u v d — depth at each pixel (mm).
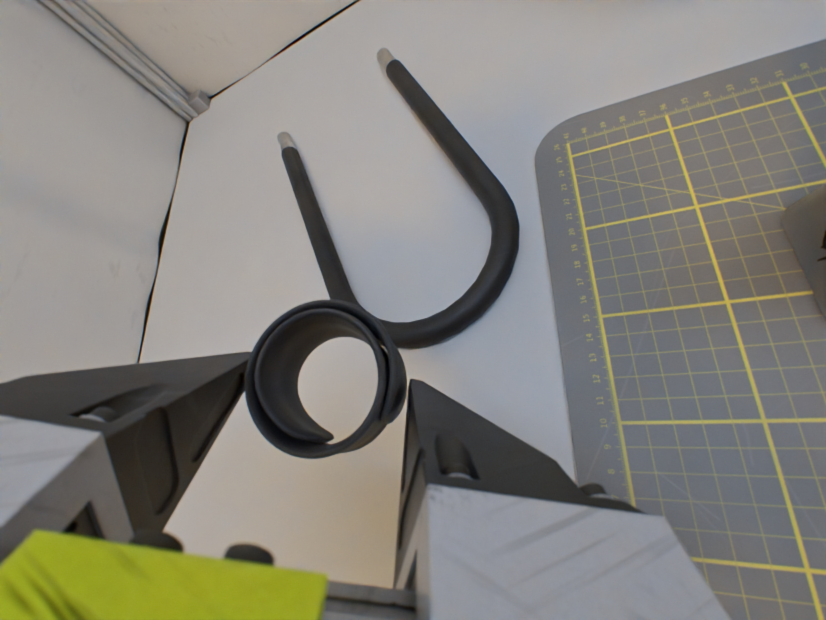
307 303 111
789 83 165
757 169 160
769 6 183
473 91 256
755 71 174
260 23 384
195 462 87
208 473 247
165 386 79
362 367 221
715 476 133
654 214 173
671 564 52
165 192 403
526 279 193
